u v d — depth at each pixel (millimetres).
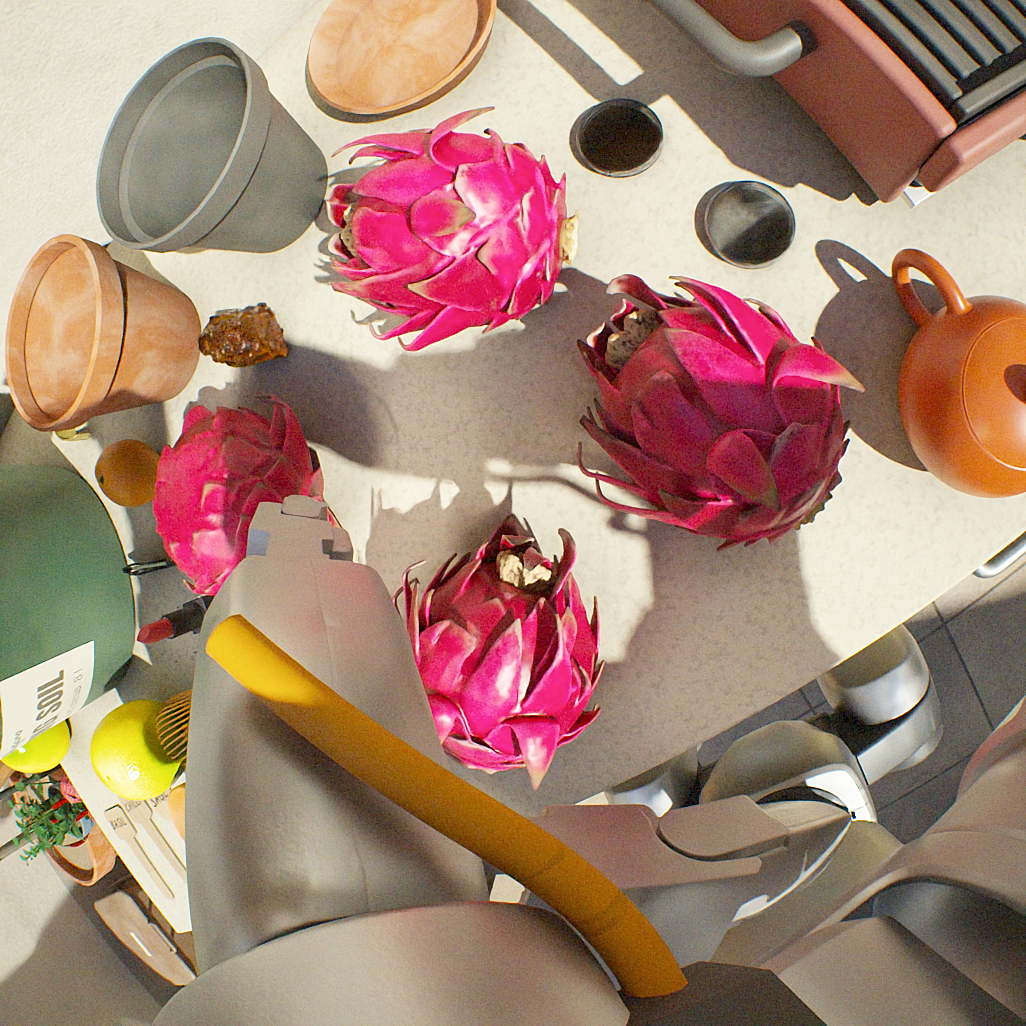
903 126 161
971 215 215
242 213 266
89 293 332
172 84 253
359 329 326
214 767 64
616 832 91
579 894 54
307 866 55
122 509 413
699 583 286
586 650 255
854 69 161
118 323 277
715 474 190
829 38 159
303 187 295
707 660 290
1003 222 209
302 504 172
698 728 295
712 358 188
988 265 217
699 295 196
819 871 107
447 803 59
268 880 53
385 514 336
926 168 167
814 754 380
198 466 264
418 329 265
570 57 266
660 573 292
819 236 244
